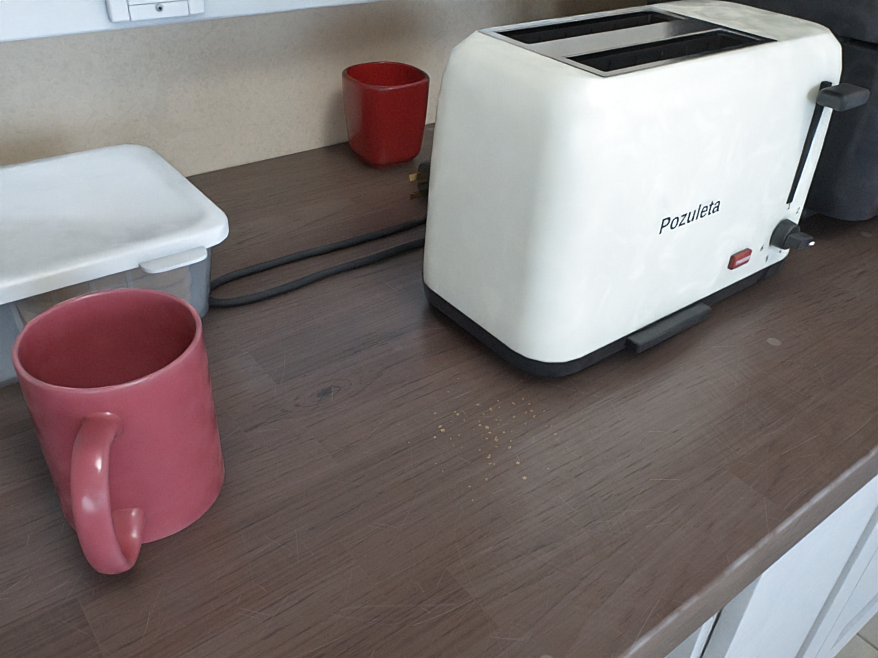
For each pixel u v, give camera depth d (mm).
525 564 374
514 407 471
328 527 387
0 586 349
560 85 399
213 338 513
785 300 593
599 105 394
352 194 708
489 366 504
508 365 506
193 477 371
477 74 438
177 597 349
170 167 545
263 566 365
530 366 479
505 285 468
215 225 477
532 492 414
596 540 389
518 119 419
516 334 474
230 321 530
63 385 381
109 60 635
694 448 449
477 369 501
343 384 480
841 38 611
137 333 394
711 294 551
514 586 364
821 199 663
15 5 525
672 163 444
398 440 441
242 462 421
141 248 450
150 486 354
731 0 671
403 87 709
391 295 569
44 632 331
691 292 531
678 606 359
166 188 522
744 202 519
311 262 602
